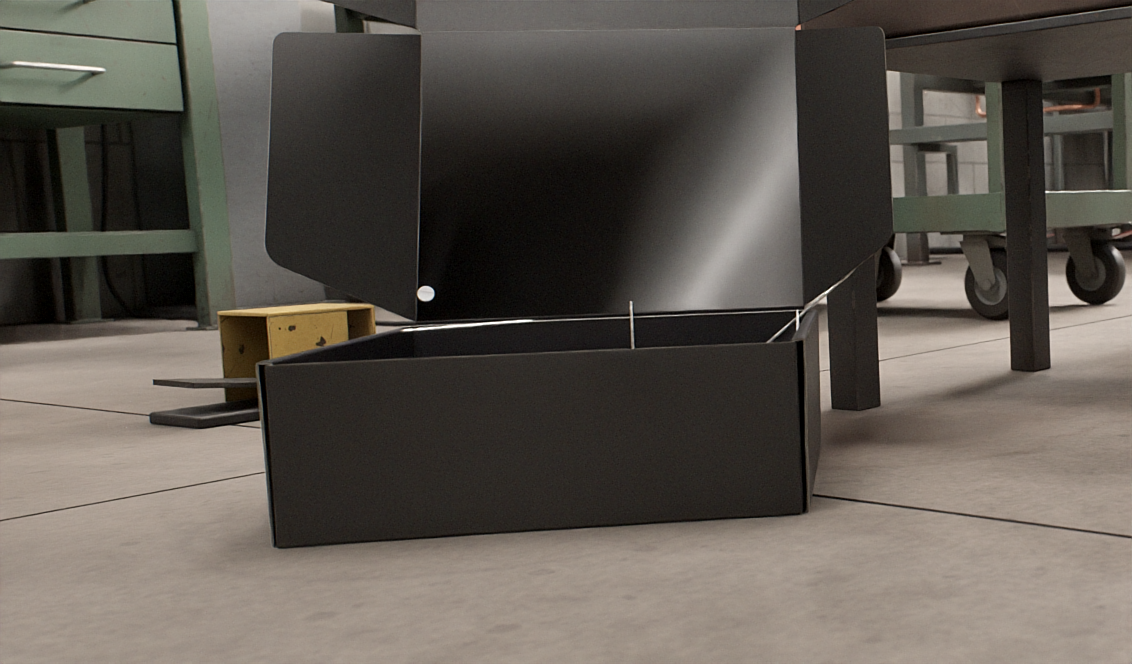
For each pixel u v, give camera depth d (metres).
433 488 0.817
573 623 0.633
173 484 1.040
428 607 0.672
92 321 3.025
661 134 1.093
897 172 5.539
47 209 3.076
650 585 0.692
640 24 1.111
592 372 0.820
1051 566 0.698
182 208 3.278
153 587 0.741
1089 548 0.732
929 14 1.164
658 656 0.580
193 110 2.654
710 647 0.589
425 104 1.084
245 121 3.109
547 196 1.075
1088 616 0.612
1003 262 2.215
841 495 0.892
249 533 0.859
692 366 0.825
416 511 0.817
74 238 2.519
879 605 0.640
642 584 0.695
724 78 1.107
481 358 0.813
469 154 1.078
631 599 0.668
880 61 1.033
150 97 2.602
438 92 1.086
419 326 1.046
